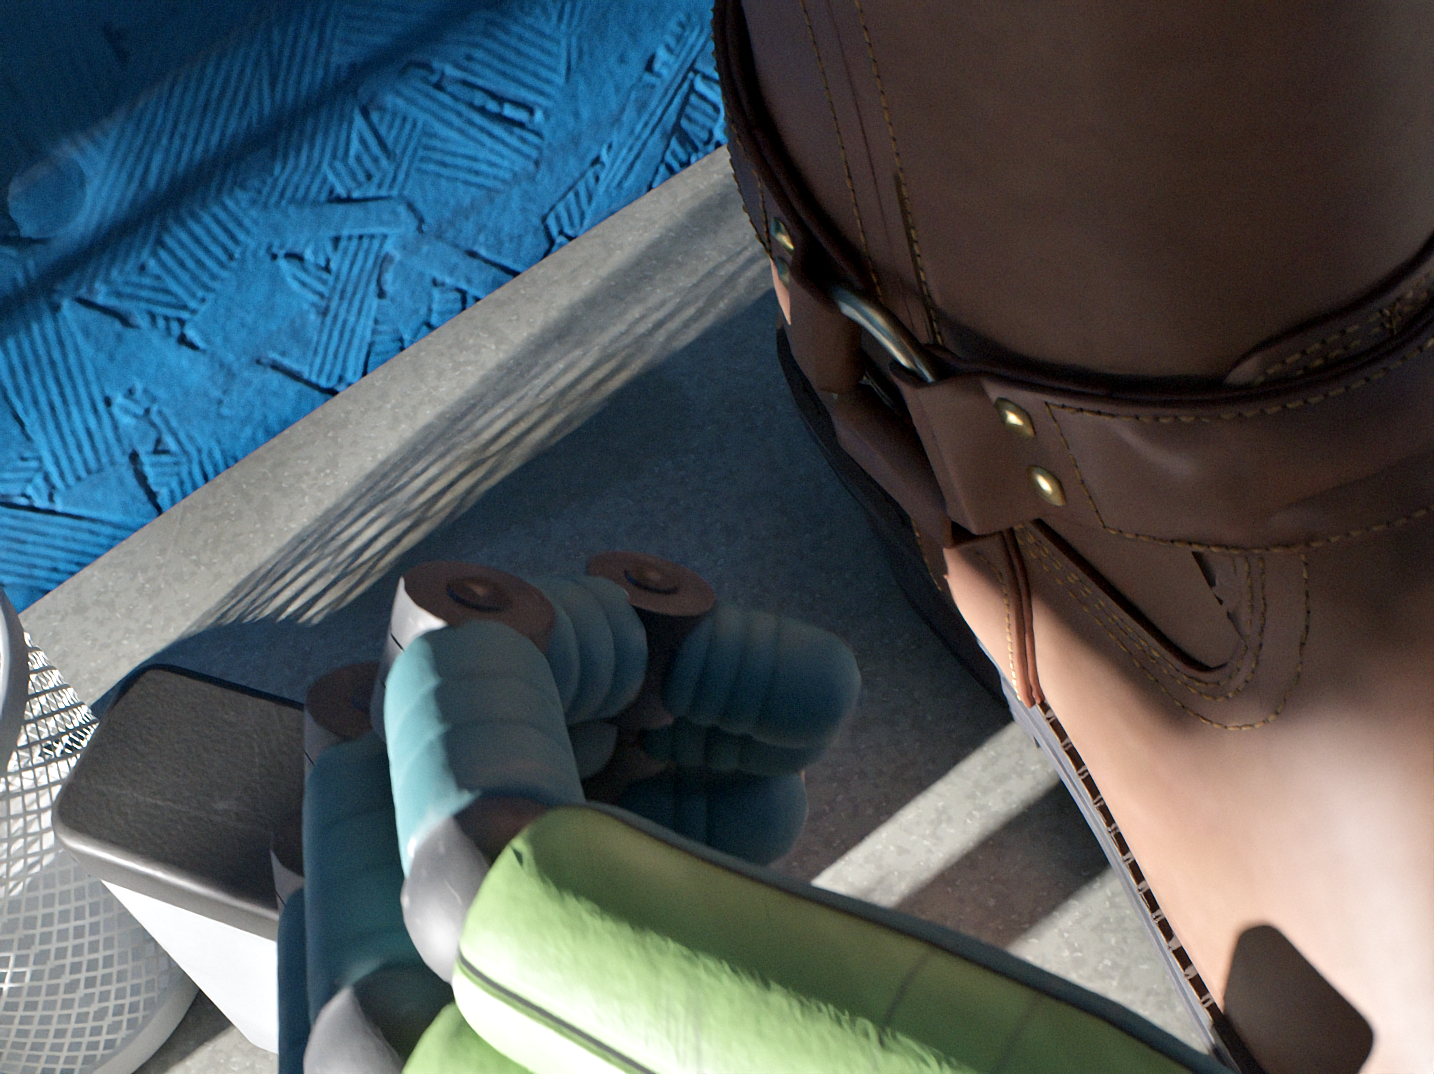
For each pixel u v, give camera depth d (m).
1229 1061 0.397
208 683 0.390
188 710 0.389
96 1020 0.478
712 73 0.514
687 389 0.504
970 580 0.386
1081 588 0.357
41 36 0.417
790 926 0.161
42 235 0.455
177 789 0.383
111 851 0.383
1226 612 0.330
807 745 0.217
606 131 0.512
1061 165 0.270
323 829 0.207
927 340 0.335
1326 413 0.288
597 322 0.518
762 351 0.503
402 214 0.501
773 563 0.480
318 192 0.484
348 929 0.193
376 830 0.202
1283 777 0.342
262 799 0.378
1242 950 0.371
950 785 0.449
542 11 0.475
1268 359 0.286
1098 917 0.430
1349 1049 0.355
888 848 0.447
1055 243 0.285
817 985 0.158
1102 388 0.303
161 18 0.428
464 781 0.177
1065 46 0.249
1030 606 0.379
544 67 0.488
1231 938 0.372
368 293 0.515
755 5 0.308
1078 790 0.415
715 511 0.489
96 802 0.387
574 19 0.481
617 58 0.496
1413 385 0.286
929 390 0.319
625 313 0.517
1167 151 0.259
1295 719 0.334
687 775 0.245
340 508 0.517
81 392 0.493
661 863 0.165
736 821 0.244
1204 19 0.238
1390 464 0.294
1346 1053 0.356
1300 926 0.353
